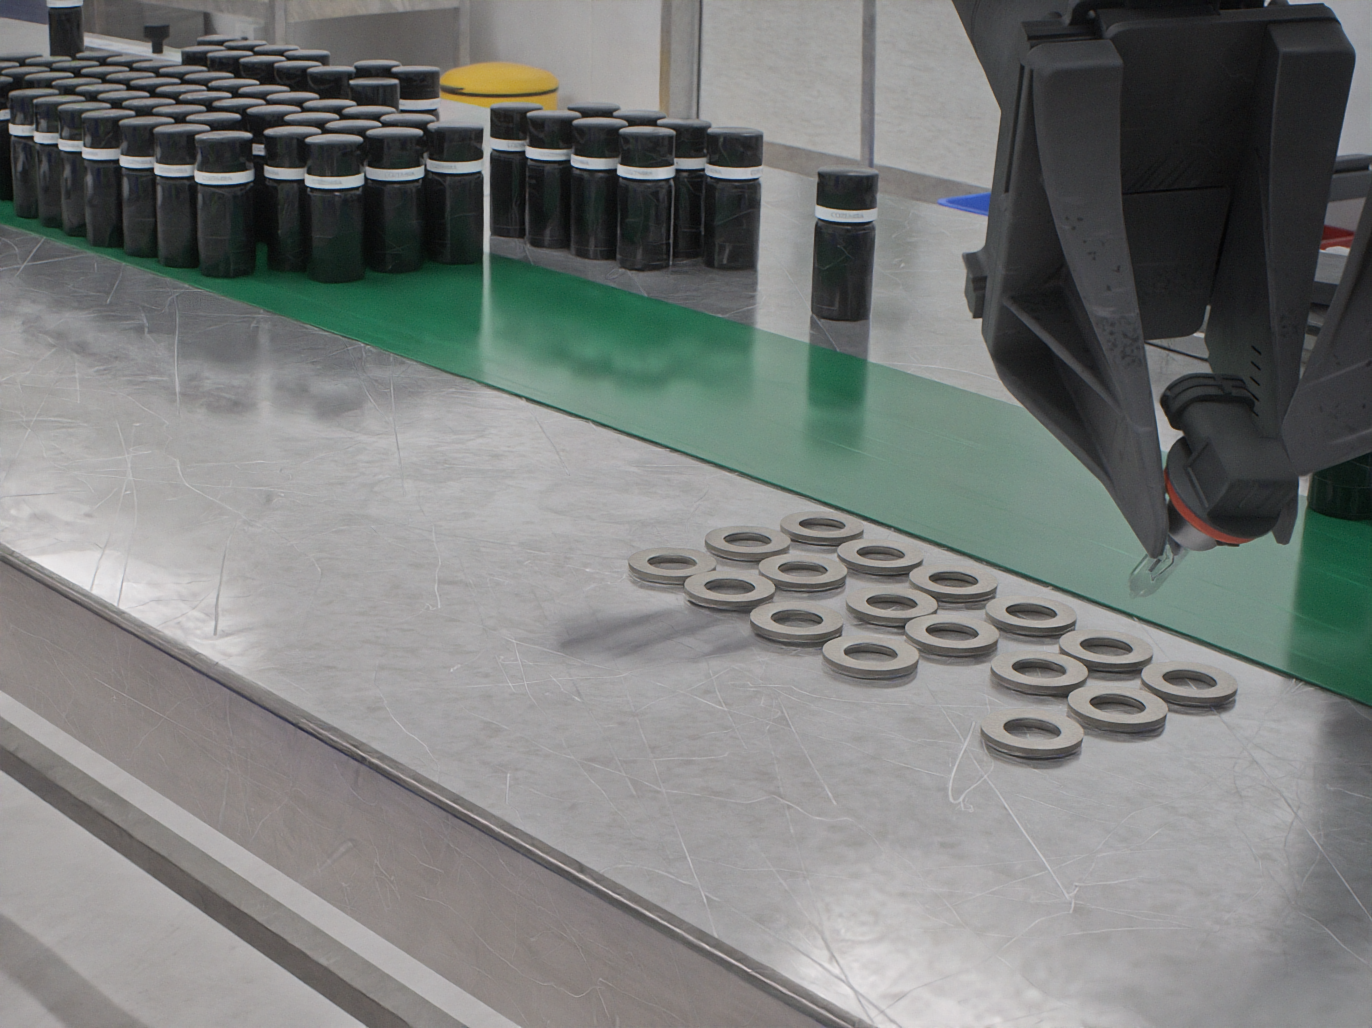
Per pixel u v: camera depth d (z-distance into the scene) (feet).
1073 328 1.998
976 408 3.348
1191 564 2.770
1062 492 3.007
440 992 7.409
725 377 3.473
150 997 7.373
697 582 2.664
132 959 7.586
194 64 4.994
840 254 3.761
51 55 6.494
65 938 7.708
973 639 2.523
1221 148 1.942
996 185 2.027
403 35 18.176
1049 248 1.989
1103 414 1.987
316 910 7.887
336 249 3.977
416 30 18.031
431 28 17.881
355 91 4.541
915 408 3.341
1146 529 1.944
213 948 7.653
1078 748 2.291
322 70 4.701
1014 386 2.061
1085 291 1.901
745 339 3.676
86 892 7.995
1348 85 1.845
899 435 3.220
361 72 4.765
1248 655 2.513
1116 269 1.897
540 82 16.127
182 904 7.921
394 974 7.508
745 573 2.692
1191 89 1.890
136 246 4.188
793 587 2.677
